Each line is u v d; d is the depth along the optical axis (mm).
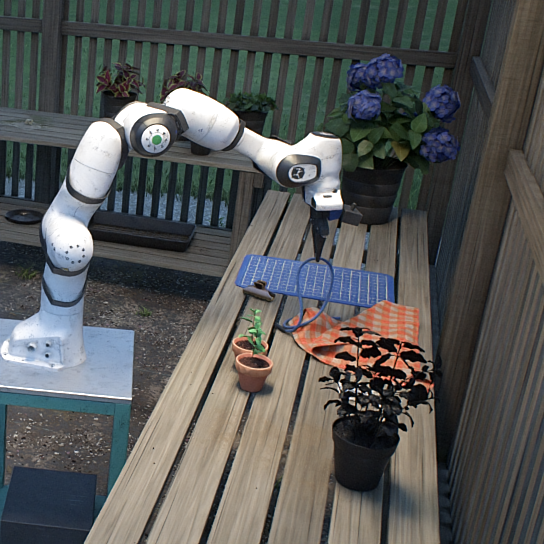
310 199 2358
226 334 2487
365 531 1720
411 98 3237
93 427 3468
